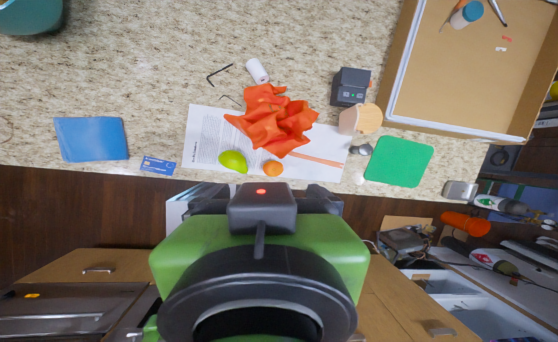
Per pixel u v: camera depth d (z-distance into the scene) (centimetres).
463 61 43.8
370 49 40.3
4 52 31.1
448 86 44.5
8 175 110.9
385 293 106.8
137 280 94.8
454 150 48.7
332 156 43.7
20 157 34.3
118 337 66.9
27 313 71.6
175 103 36.5
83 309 75.9
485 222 147.9
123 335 67.8
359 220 155.4
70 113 34.2
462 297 114.7
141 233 129.7
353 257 5.5
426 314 94.8
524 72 47.0
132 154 37.1
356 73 36.0
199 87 36.6
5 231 116.4
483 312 119.3
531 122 45.3
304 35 37.7
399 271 131.3
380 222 159.1
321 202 9.8
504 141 45.0
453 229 172.1
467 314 127.1
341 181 45.4
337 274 5.1
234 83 37.4
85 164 36.1
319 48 38.6
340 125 39.8
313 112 40.4
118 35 33.0
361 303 97.0
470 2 37.9
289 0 36.1
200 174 39.9
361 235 158.7
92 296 82.4
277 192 7.4
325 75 39.9
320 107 41.1
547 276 145.5
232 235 6.4
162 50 34.5
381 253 159.3
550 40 44.8
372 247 162.9
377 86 42.2
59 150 35.0
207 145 38.9
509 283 129.4
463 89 45.2
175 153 38.3
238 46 36.3
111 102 34.8
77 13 31.6
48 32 30.6
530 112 45.9
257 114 33.9
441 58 42.8
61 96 33.4
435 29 41.3
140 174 38.0
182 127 37.5
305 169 43.3
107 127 33.7
